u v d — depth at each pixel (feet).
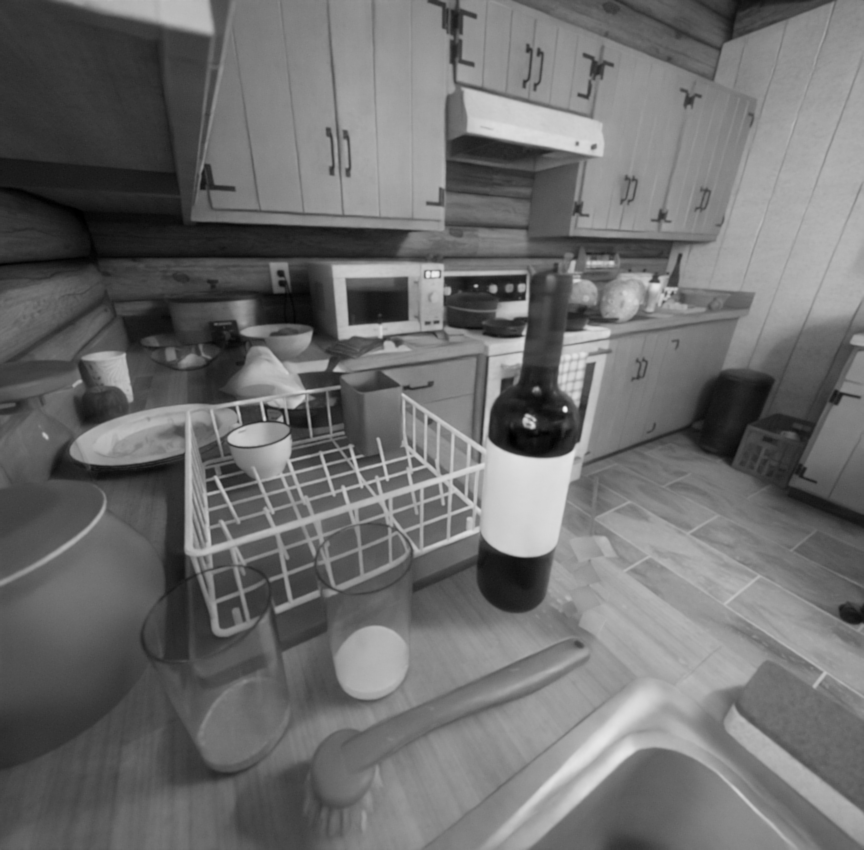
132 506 1.763
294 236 5.360
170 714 0.977
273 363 3.113
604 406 7.118
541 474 1.001
